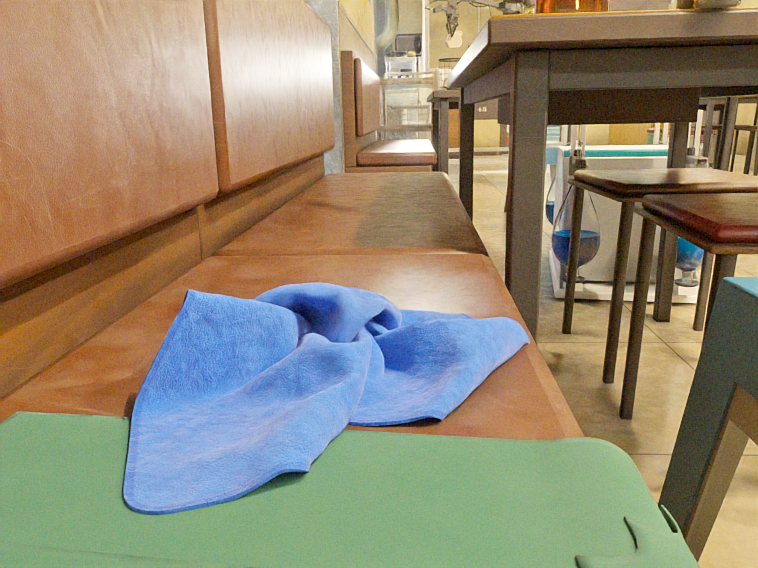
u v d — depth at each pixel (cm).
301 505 28.6
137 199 55.4
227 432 34.7
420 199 130.3
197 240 81.3
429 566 24.5
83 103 46.5
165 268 70.9
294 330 42.6
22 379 45.1
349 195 139.4
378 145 363.4
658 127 247.6
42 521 27.8
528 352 46.5
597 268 220.2
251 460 30.5
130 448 33.3
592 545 25.2
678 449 61.8
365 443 33.7
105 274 57.2
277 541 26.2
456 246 83.7
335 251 83.6
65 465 32.3
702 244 89.3
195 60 70.3
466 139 181.3
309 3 274.2
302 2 137.7
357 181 168.5
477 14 894.1
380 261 76.1
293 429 31.8
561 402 39.1
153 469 31.2
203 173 72.7
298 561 25.0
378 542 26.0
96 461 32.6
